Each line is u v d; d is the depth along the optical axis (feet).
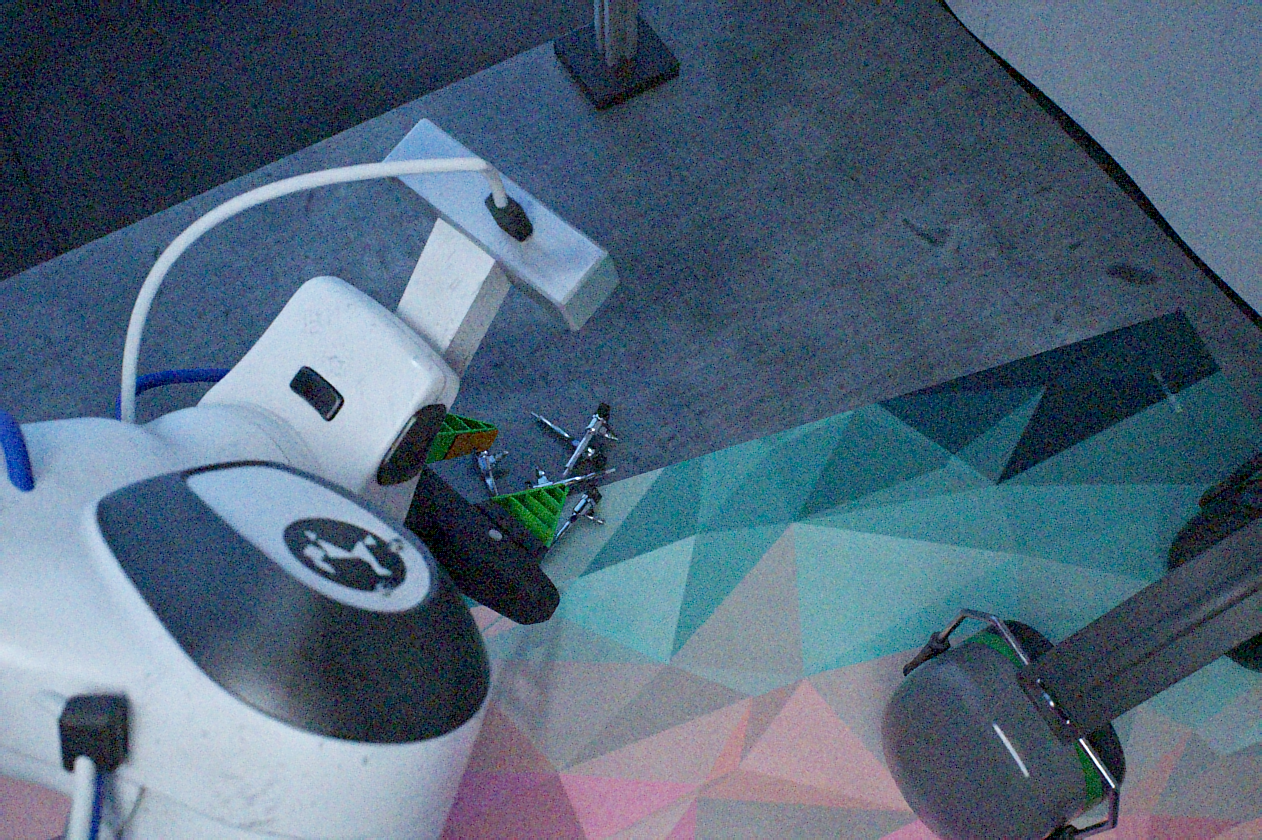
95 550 0.913
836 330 2.111
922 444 2.004
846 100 2.355
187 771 0.834
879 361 2.080
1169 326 2.105
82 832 0.806
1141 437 2.005
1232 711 1.792
